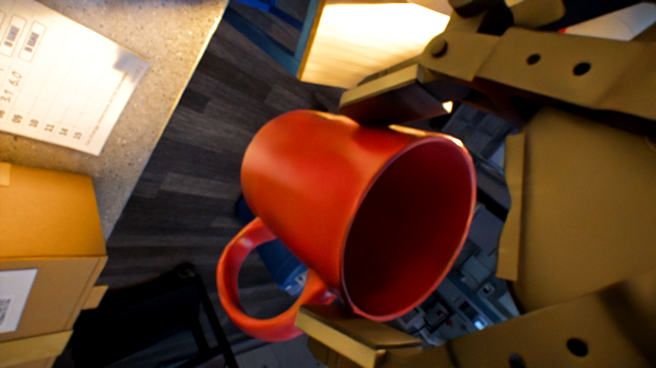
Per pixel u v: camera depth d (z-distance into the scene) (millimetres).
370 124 126
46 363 378
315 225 108
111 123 390
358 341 79
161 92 403
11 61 302
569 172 55
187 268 1983
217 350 1644
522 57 62
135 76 370
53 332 353
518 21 91
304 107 1777
